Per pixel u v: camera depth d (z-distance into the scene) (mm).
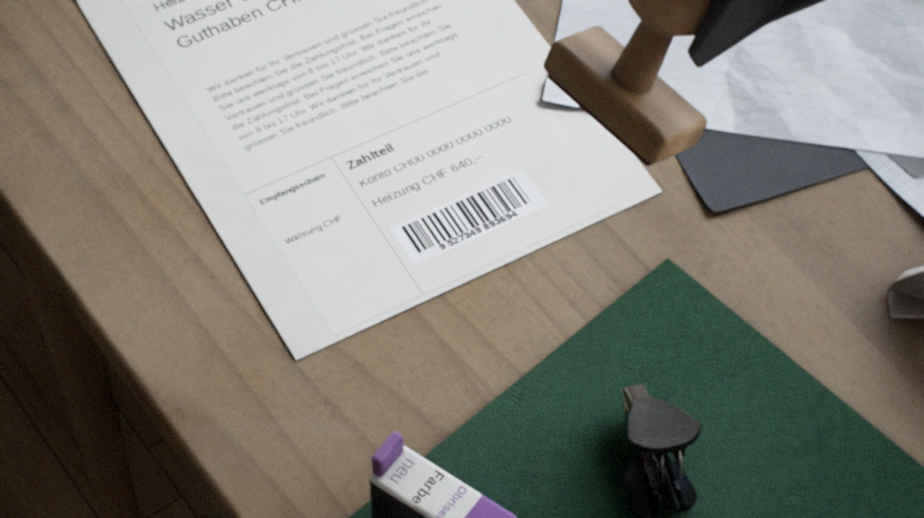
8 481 1792
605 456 957
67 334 1390
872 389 983
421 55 1102
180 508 1777
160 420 975
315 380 984
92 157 1062
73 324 1384
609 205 1044
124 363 990
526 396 976
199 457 959
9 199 1046
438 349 995
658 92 727
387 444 893
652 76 719
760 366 986
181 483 1791
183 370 987
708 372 984
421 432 968
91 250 1028
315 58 1100
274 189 1049
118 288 1014
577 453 958
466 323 1004
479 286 1016
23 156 1062
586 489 947
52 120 1076
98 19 1116
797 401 975
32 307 1898
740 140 1070
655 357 989
